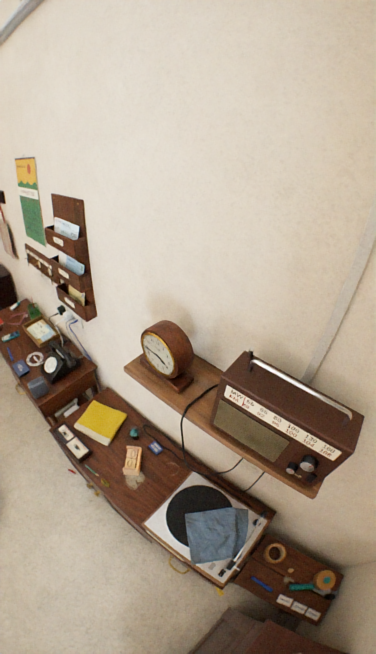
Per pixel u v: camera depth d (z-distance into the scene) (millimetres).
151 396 1183
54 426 1222
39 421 1849
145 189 657
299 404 471
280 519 1006
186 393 710
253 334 652
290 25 262
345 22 210
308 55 282
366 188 349
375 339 450
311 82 309
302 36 265
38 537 1165
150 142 573
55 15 493
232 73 376
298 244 478
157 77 465
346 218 396
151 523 845
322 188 398
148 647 732
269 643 422
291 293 536
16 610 748
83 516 1342
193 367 787
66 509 1357
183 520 852
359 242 391
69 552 1136
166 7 344
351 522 708
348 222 396
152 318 897
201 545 773
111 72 522
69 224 961
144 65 463
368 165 328
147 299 867
